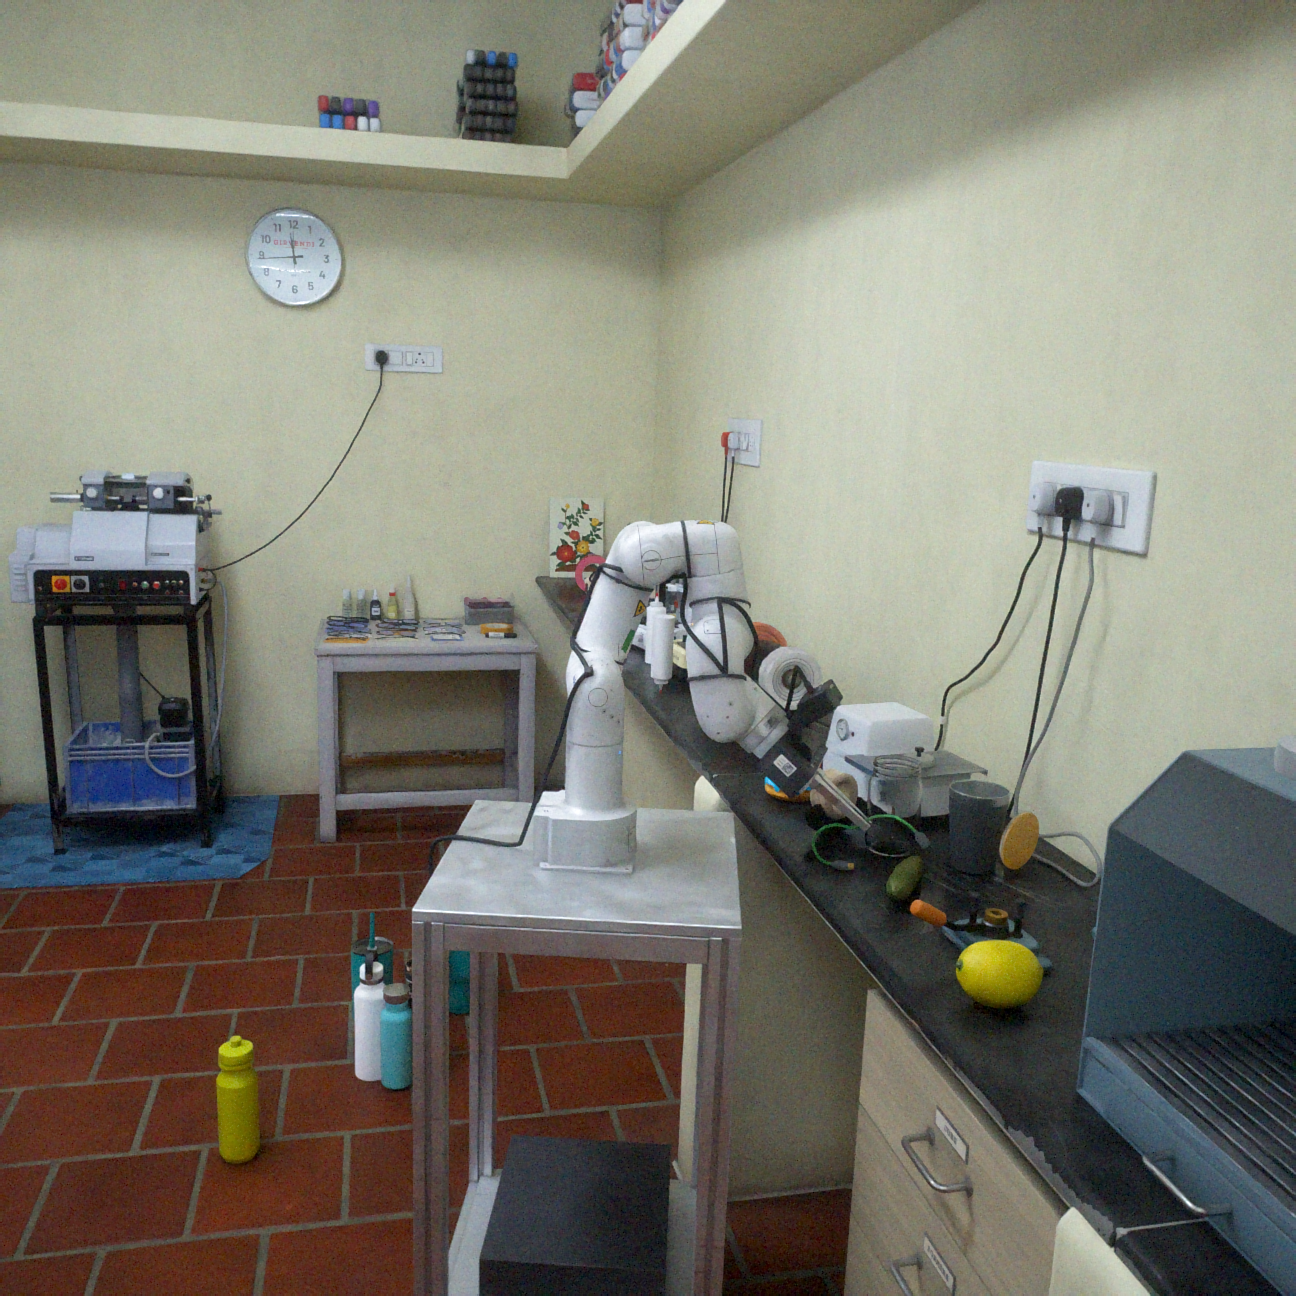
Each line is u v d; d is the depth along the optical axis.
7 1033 2.690
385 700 4.362
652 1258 1.698
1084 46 1.714
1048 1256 1.119
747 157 3.256
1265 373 1.373
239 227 3.937
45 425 3.932
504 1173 1.872
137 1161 2.263
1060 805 1.795
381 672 4.338
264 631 4.219
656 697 2.639
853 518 2.560
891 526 2.372
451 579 4.324
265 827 4.007
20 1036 2.680
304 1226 2.106
